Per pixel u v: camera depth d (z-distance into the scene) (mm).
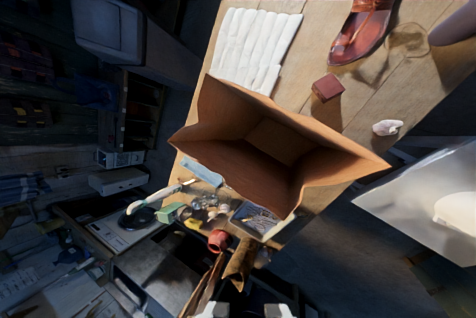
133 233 1574
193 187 739
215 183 654
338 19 360
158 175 2095
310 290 1560
